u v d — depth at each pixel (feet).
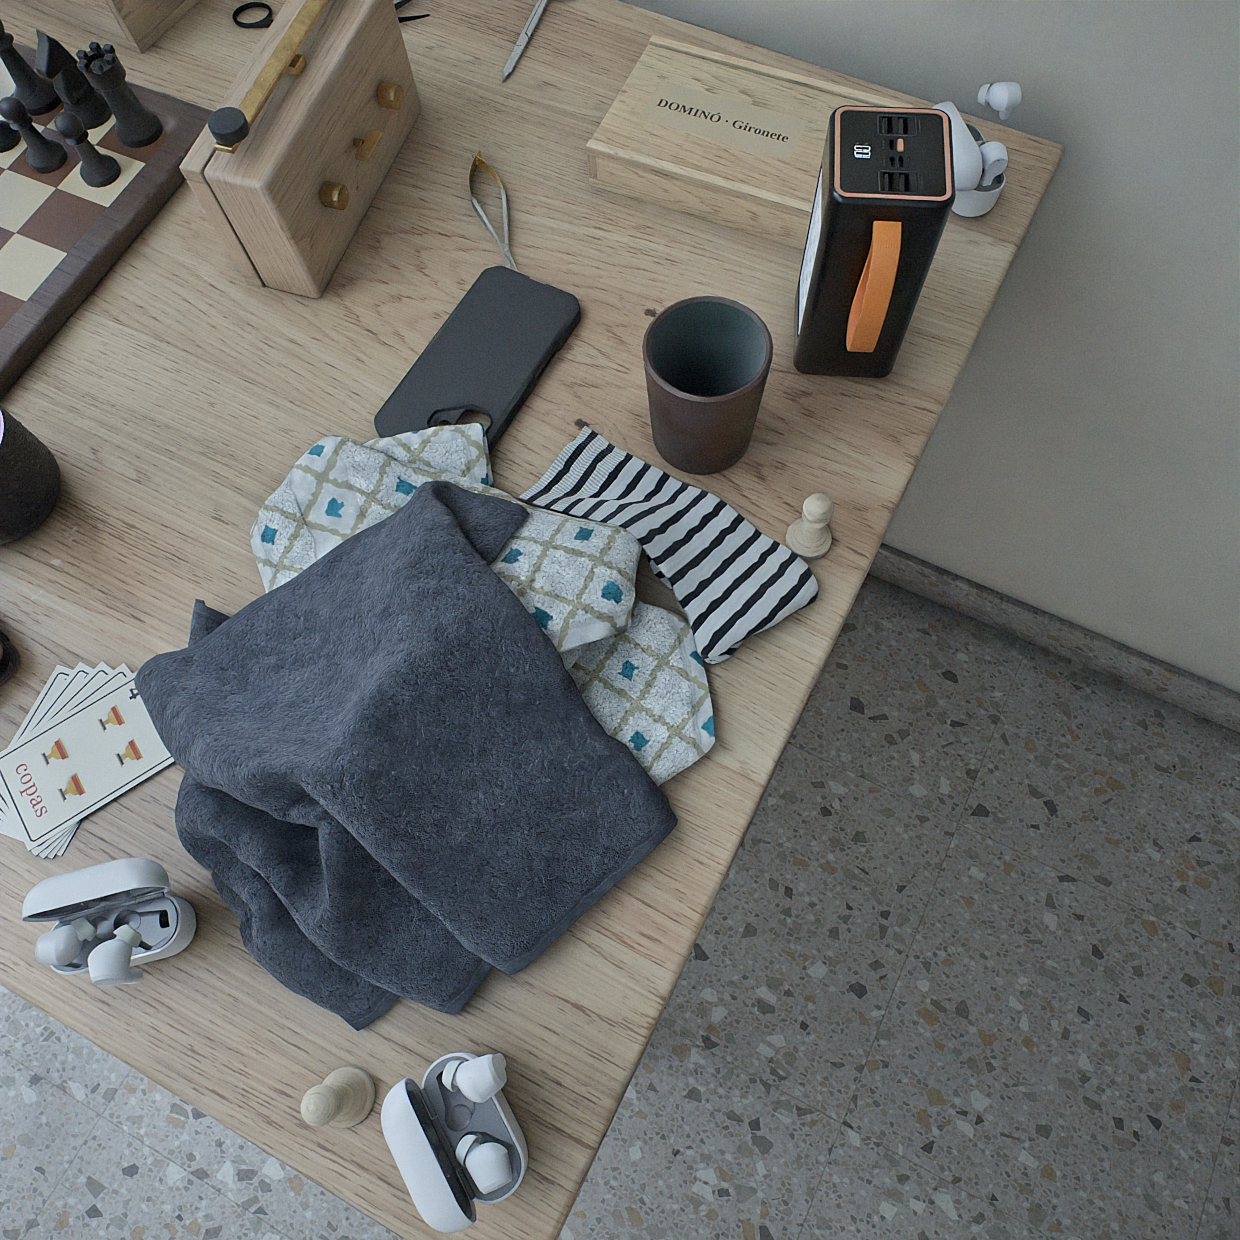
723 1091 3.702
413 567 1.613
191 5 2.446
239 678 1.644
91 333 2.067
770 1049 3.754
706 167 2.069
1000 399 3.141
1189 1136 3.614
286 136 1.833
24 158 2.193
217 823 1.530
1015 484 3.486
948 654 4.352
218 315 2.078
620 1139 3.648
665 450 1.867
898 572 4.364
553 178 2.206
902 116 1.613
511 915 1.523
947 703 4.265
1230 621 3.595
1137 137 2.194
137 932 1.410
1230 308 2.462
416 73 2.345
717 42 2.363
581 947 1.574
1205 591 3.510
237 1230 3.561
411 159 2.238
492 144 2.250
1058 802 4.092
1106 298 2.611
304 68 1.902
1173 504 3.190
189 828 1.554
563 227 2.151
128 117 2.145
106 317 2.082
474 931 1.503
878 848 4.035
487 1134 1.399
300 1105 1.495
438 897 1.480
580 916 1.561
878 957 3.873
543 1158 1.461
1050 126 2.266
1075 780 4.125
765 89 2.154
